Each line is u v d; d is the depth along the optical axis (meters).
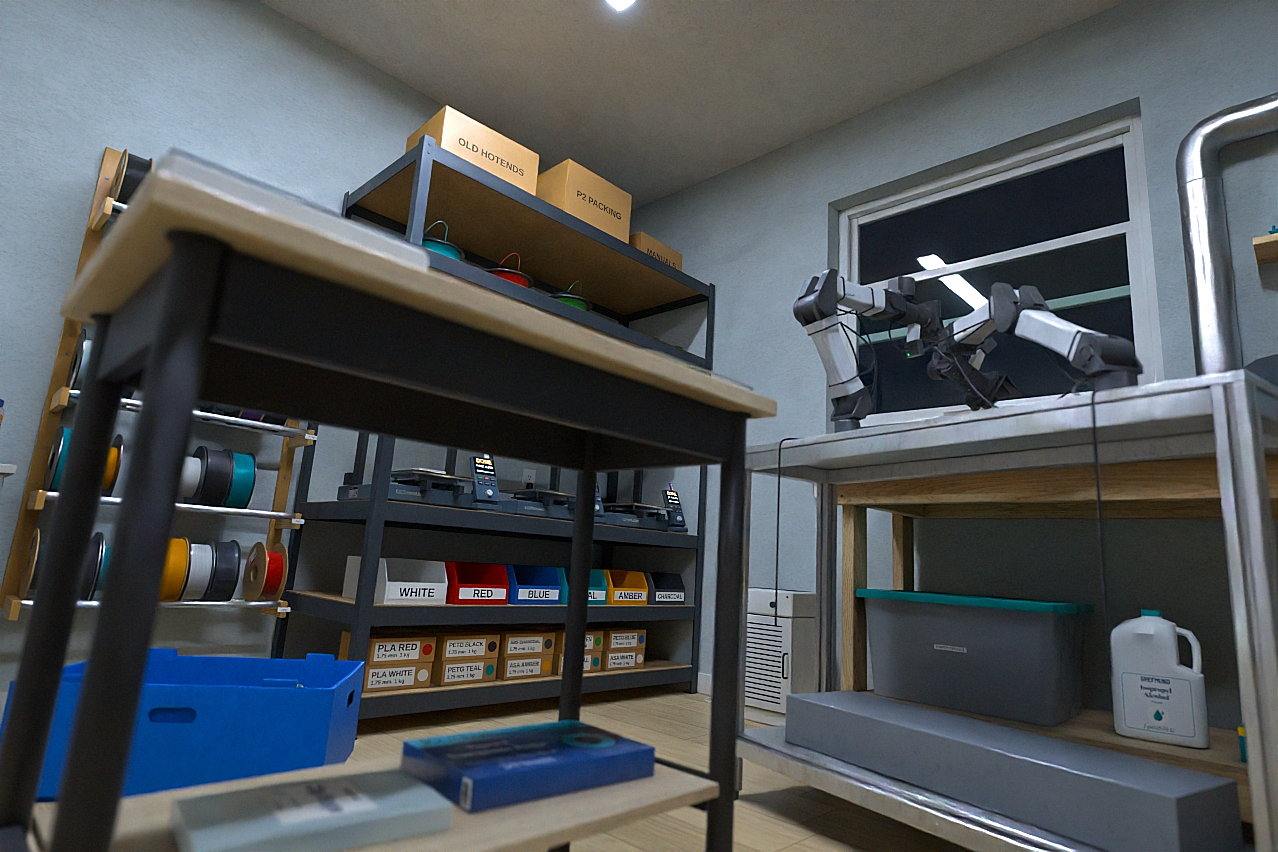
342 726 1.599
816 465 1.877
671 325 3.502
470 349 0.777
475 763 0.896
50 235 2.049
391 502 2.068
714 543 3.066
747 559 1.732
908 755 1.322
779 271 3.095
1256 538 0.892
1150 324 2.172
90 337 2.095
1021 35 2.480
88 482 0.793
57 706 1.378
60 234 2.066
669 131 3.155
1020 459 1.486
